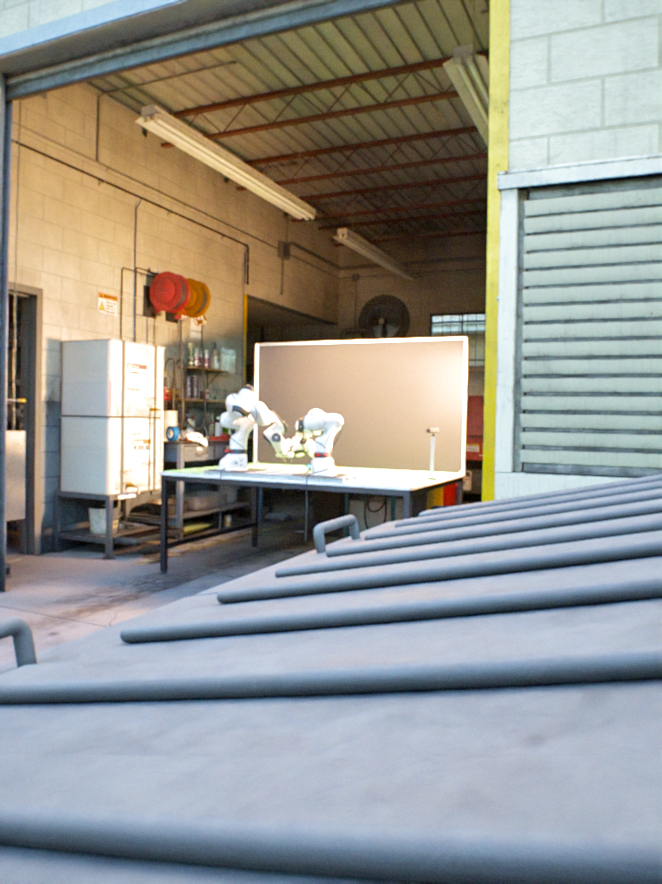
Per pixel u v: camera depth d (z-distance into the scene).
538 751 0.267
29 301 5.393
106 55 3.846
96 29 3.644
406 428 5.470
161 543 4.883
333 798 0.223
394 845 0.194
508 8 2.739
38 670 0.518
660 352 1.739
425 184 7.964
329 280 10.376
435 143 6.868
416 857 0.190
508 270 1.879
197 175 7.262
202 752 0.331
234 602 0.801
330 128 6.580
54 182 5.493
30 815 0.254
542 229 1.854
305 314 9.705
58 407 5.611
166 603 4.118
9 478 4.458
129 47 3.778
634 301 1.768
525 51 2.722
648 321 1.737
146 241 6.548
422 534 1.047
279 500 9.532
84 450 5.454
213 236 7.565
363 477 4.708
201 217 7.350
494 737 0.288
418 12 4.633
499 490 1.896
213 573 4.951
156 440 5.863
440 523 1.183
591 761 0.216
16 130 5.134
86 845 0.240
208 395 7.285
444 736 0.299
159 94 5.901
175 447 6.062
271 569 1.084
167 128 4.692
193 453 6.219
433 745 0.292
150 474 5.802
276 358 5.951
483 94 4.120
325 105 6.106
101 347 5.371
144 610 3.956
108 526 5.337
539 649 0.348
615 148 2.591
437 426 5.365
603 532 0.762
